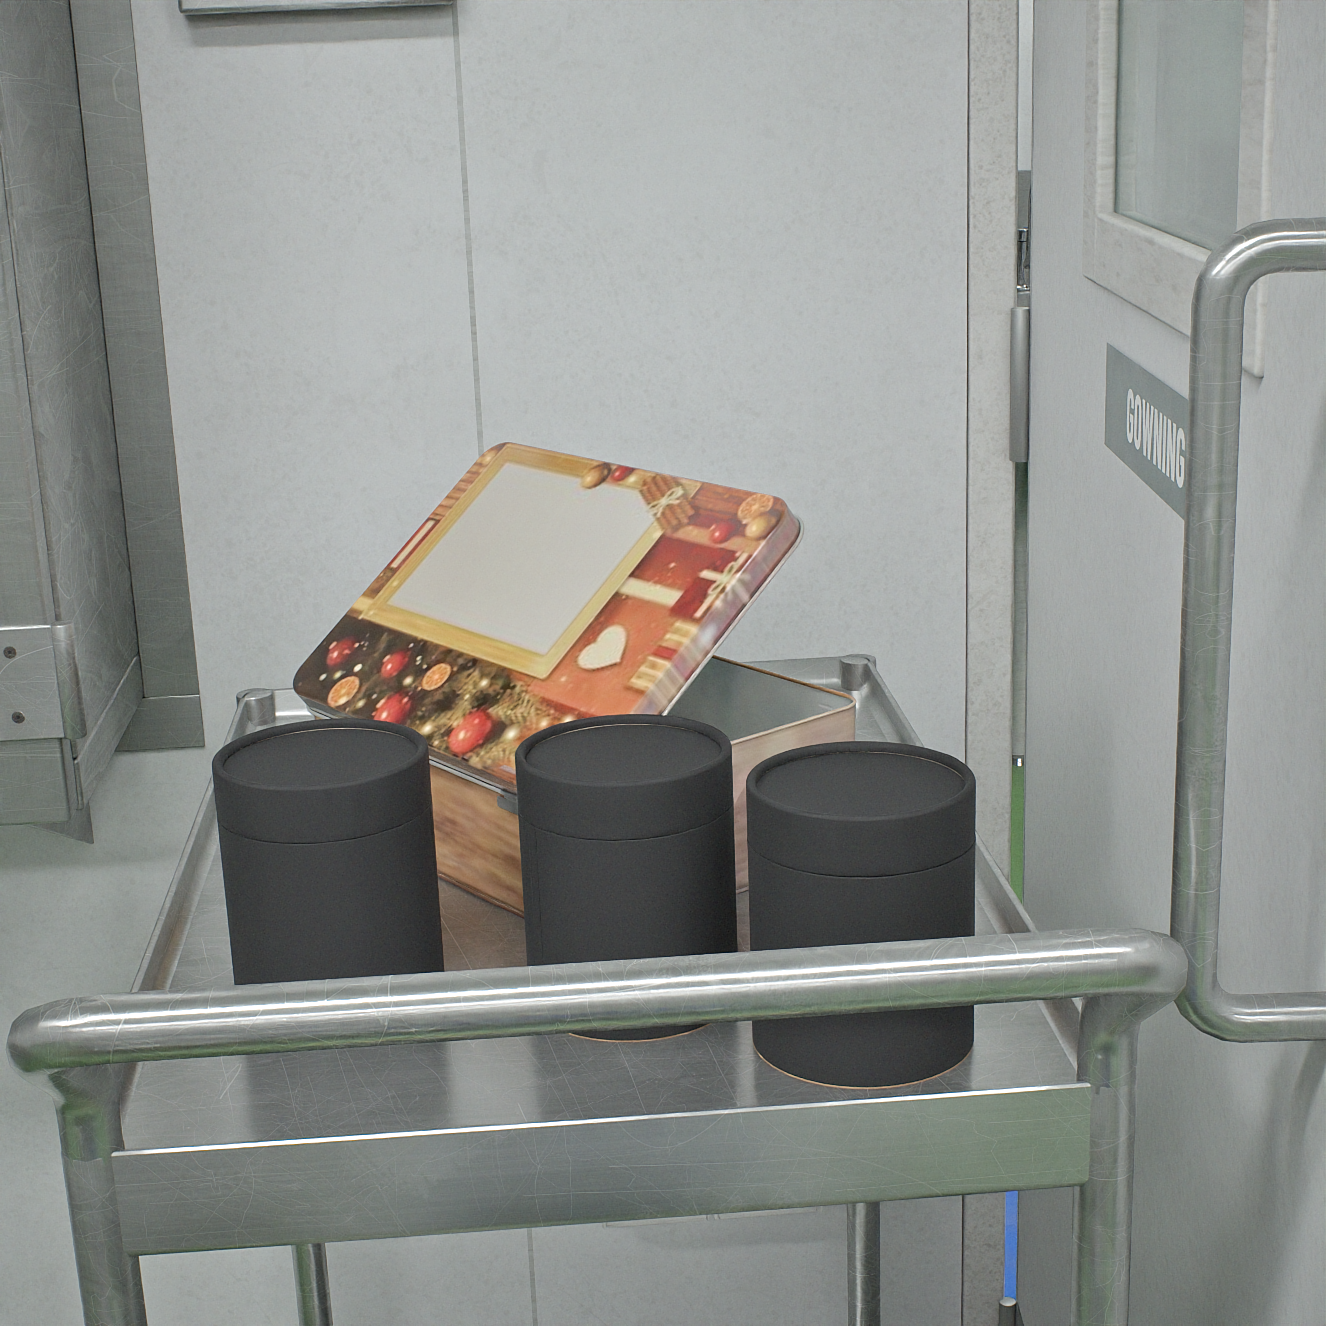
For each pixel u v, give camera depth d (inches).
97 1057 28.76
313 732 40.14
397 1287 66.06
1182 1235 43.20
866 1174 34.04
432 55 55.77
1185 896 31.60
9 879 61.24
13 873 61.19
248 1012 28.79
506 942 42.03
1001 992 29.57
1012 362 58.98
